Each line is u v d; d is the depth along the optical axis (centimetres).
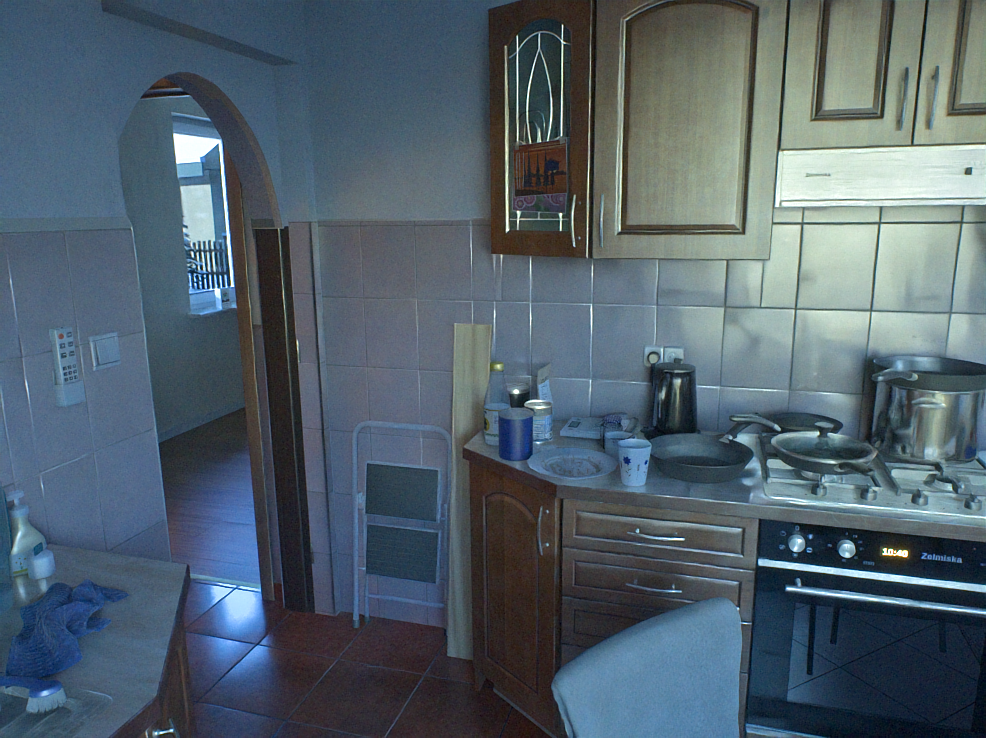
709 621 142.5
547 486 193.6
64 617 123.2
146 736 109.8
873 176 181.4
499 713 232.1
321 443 273.8
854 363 218.6
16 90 147.9
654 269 229.7
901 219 207.2
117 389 175.9
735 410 231.5
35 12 151.0
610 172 197.4
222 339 572.4
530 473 199.0
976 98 170.3
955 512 169.1
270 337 269.4
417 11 235.1
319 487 278.2
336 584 287.7
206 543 354.1
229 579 318.9
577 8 193.7
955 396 185.1
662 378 214.7
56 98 156.8
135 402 181.7
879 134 177.4
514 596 215.4
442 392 259.7
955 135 172.9
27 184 151.3
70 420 163.4
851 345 217.8
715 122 187.4
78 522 166.9
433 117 240.8
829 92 178.6
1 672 114.2
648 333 234.4
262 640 273.5
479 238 244.0
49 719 104.9
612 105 193.7
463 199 243.6
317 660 260.6
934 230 205.4
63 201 159.8
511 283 244.0
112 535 176.8
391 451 270.6
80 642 122.6
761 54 181.1
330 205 258.0
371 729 225.5
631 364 238.1
